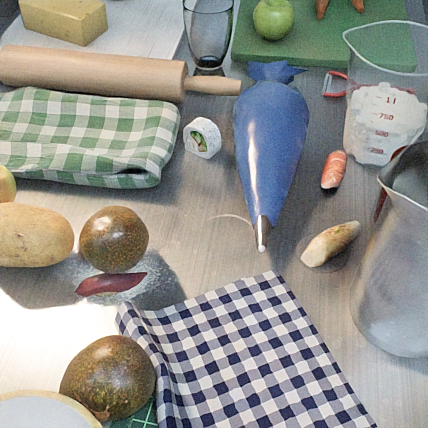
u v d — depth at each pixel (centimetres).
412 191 55.3
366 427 52.3
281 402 54.1
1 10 293.9
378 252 52.6
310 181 75.7
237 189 74.7
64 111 82.1
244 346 58.2
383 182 48.0
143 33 98.5
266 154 70.7
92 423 46.3
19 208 62.5
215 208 72.3
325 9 102.0
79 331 60.1
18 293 63.4
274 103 74.9
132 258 60.8
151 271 65.5
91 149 77.7
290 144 72.3
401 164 50.7
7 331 60.1
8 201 68.3
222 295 62.9
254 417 53.1
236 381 55.5
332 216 71.4
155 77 83.2
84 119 81.7
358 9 103.0
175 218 71.2
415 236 47.6
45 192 74.3
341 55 93.8
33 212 62.6
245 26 100.1
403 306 52.8
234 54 94.5
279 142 71.7
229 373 56.1
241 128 74.5
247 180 70.1
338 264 66.3
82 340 59.4
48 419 49.4
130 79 83.8
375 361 57.8
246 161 71.3
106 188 74.8
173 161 78.4
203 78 84.5
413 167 52.4
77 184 75.3
